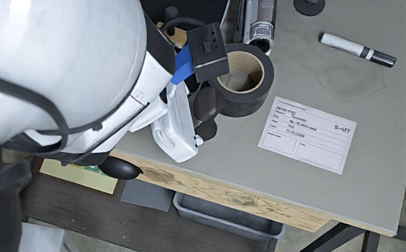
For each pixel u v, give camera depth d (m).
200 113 0.684
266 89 0.727
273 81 0.786
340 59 0.798
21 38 0.159
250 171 0.743
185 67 0.604
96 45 0.189
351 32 0.812
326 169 0.742
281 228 1.423
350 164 0.746
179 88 0.678
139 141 0.757
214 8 0.821
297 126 0.763
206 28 0.549
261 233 1.411
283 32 0.812
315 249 0.966
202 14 0.817
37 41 0.162
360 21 0.818
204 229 1.561
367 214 0.723
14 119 0.185
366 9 0.825
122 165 0.849
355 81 0.786
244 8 0.770
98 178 1.606
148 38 0.450
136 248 1.544
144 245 1.547
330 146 0.753
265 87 0.728
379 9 0.825
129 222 1.568
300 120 0.765
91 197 1.592
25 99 0.165
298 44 0.806
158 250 1.542
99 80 0.211
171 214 1.575
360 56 0.791
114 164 0.850
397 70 0.792
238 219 1.567
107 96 0.239
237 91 0.726
